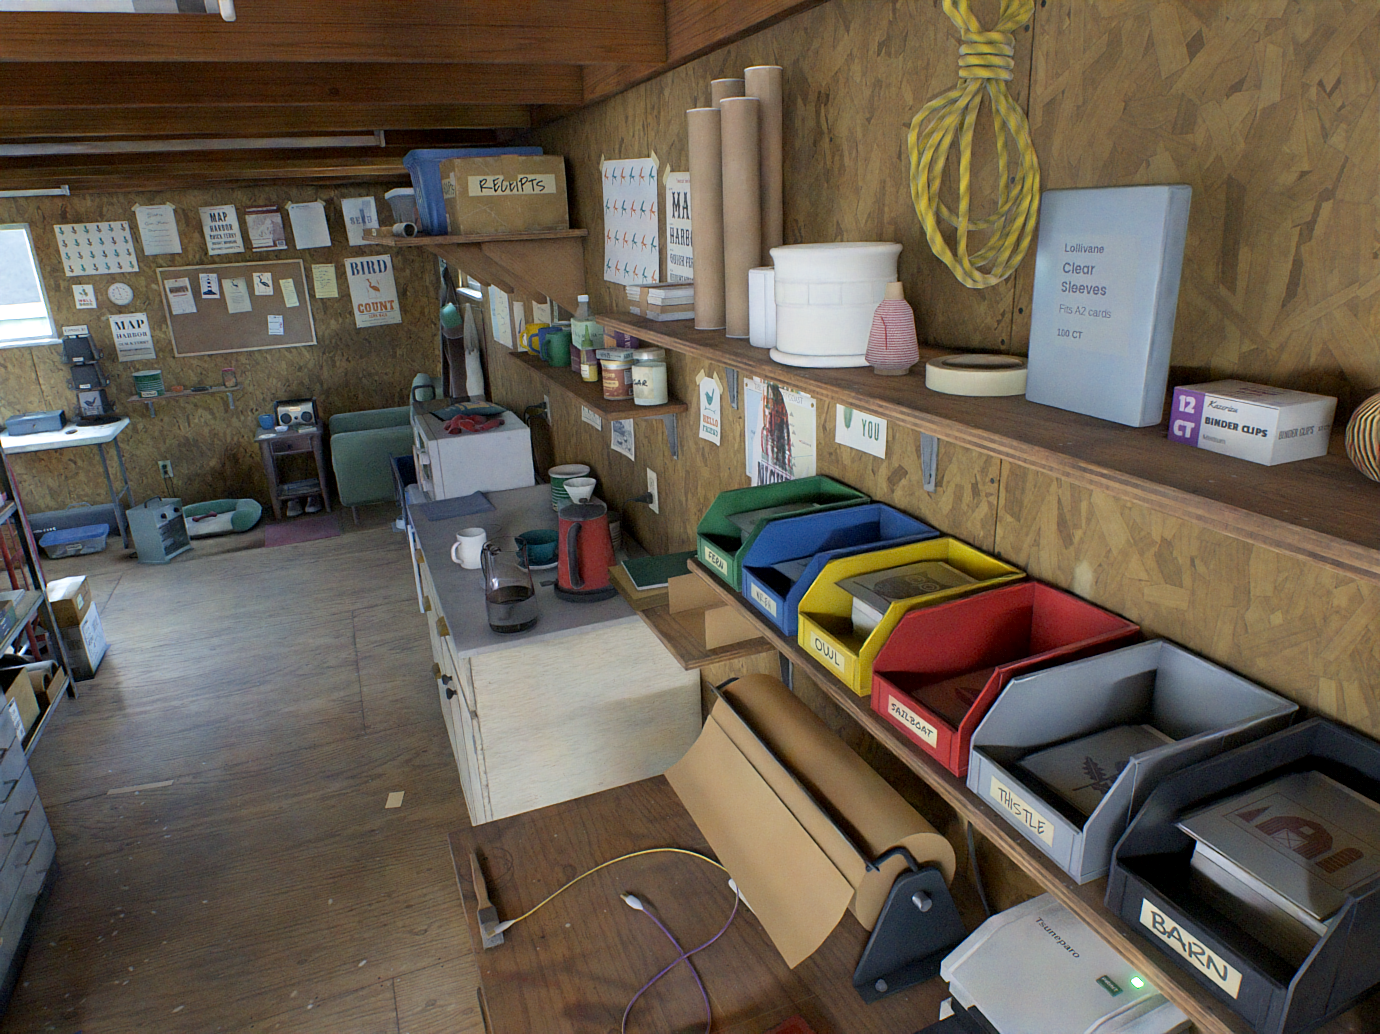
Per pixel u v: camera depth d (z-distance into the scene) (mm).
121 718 3464
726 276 1301
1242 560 802
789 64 1390
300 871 2594
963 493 1162
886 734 945
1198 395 643
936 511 1223
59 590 3785
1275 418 590
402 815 2826
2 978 2121
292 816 2841
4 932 2176
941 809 1328
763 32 1449
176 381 5677
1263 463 603
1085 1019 893
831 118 1306
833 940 1191
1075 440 684
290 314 5806
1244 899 655
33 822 2465
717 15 1510
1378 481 548
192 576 4887
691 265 1881
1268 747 720
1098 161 879
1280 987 560
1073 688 859
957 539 1190
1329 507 517
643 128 2019
